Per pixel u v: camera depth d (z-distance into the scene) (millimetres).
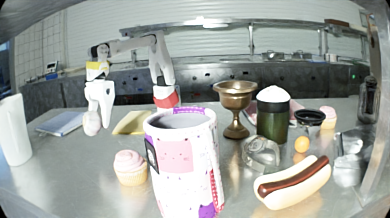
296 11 2603
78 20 2813
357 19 2486
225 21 2295
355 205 254
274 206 277
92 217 294
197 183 259
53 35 2803
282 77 2022
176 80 2128
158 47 549
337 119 611
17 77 2247
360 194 270
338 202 282
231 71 2067
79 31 2865
